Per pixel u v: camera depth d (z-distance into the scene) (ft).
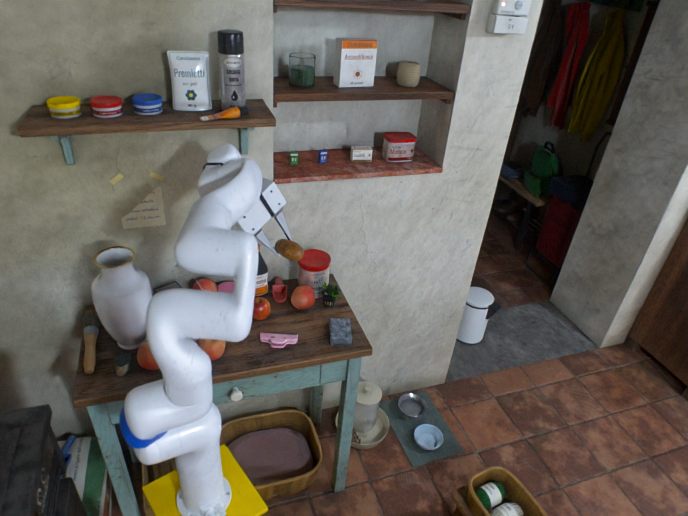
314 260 5.395
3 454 2.925
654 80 7.365
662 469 6.915
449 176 5.821
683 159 7.088
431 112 5.798
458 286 6.903
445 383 8.048
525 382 8.180
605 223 8.592
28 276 4.868
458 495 5.691
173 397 2.885
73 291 5.109
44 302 5.073
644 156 7.696
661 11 7.123
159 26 4.057
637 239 8.001
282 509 6.081
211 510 3.608
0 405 5.596
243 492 3.875
